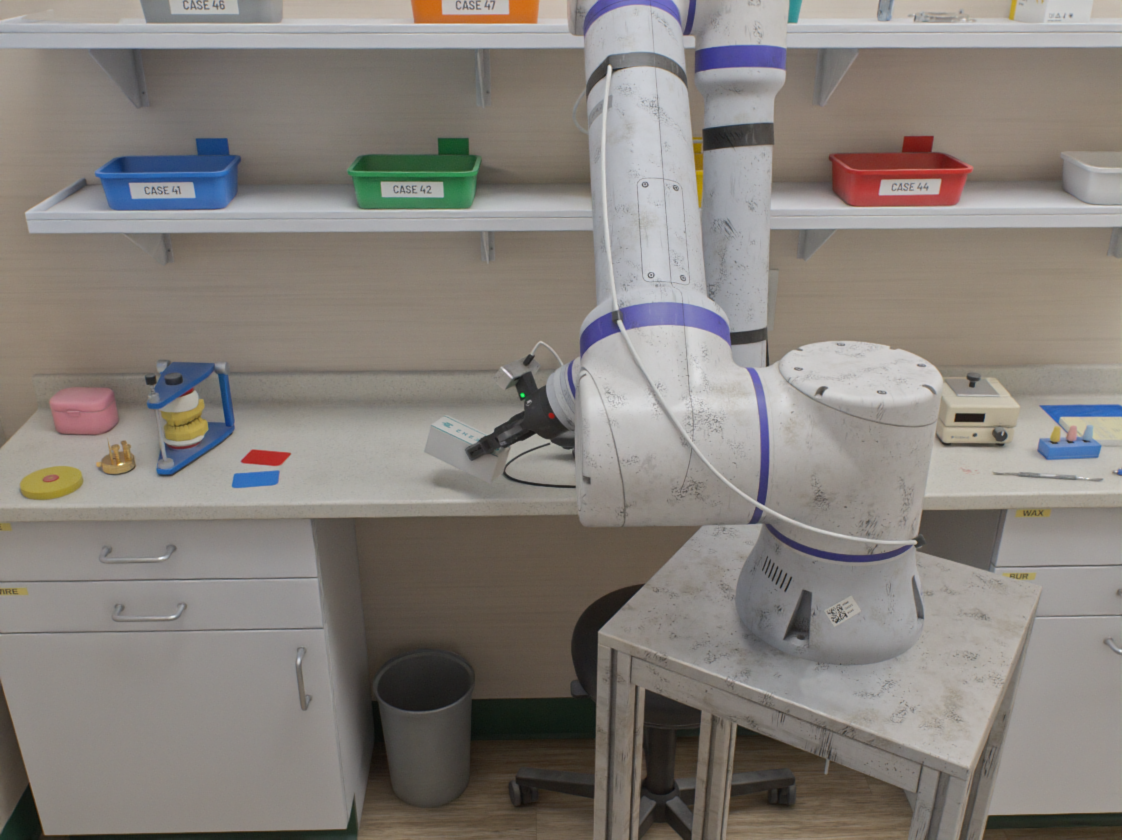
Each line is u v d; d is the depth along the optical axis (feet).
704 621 3.807
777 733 3.504
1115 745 6.390
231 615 5.799
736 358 4.531
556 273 6.240
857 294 6.350
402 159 5.718
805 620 3.661
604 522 3.457
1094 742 6.375
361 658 7.124
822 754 3.438
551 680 7.531
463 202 5.438
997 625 3.787
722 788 5.108
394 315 6.323
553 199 5.670
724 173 4.395
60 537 5.557
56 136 5.824
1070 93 5.881
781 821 7.004
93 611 5.762
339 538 6.352
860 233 6.189
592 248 6.181
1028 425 6.262
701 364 3.431
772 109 4.401
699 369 3.420
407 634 7.323
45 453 5.918
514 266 6.214
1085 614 5.963
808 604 3.630
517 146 5.918
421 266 6.198
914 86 5.840
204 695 6.029
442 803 7.111
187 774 6.277
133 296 6.227
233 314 6.292
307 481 5.638
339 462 5.832
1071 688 6.190
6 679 5.942
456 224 5.333
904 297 6.367
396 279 6.228
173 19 5.029
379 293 6.262
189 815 6.417
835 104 5.869
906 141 5.778
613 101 3.917
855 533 3.443
